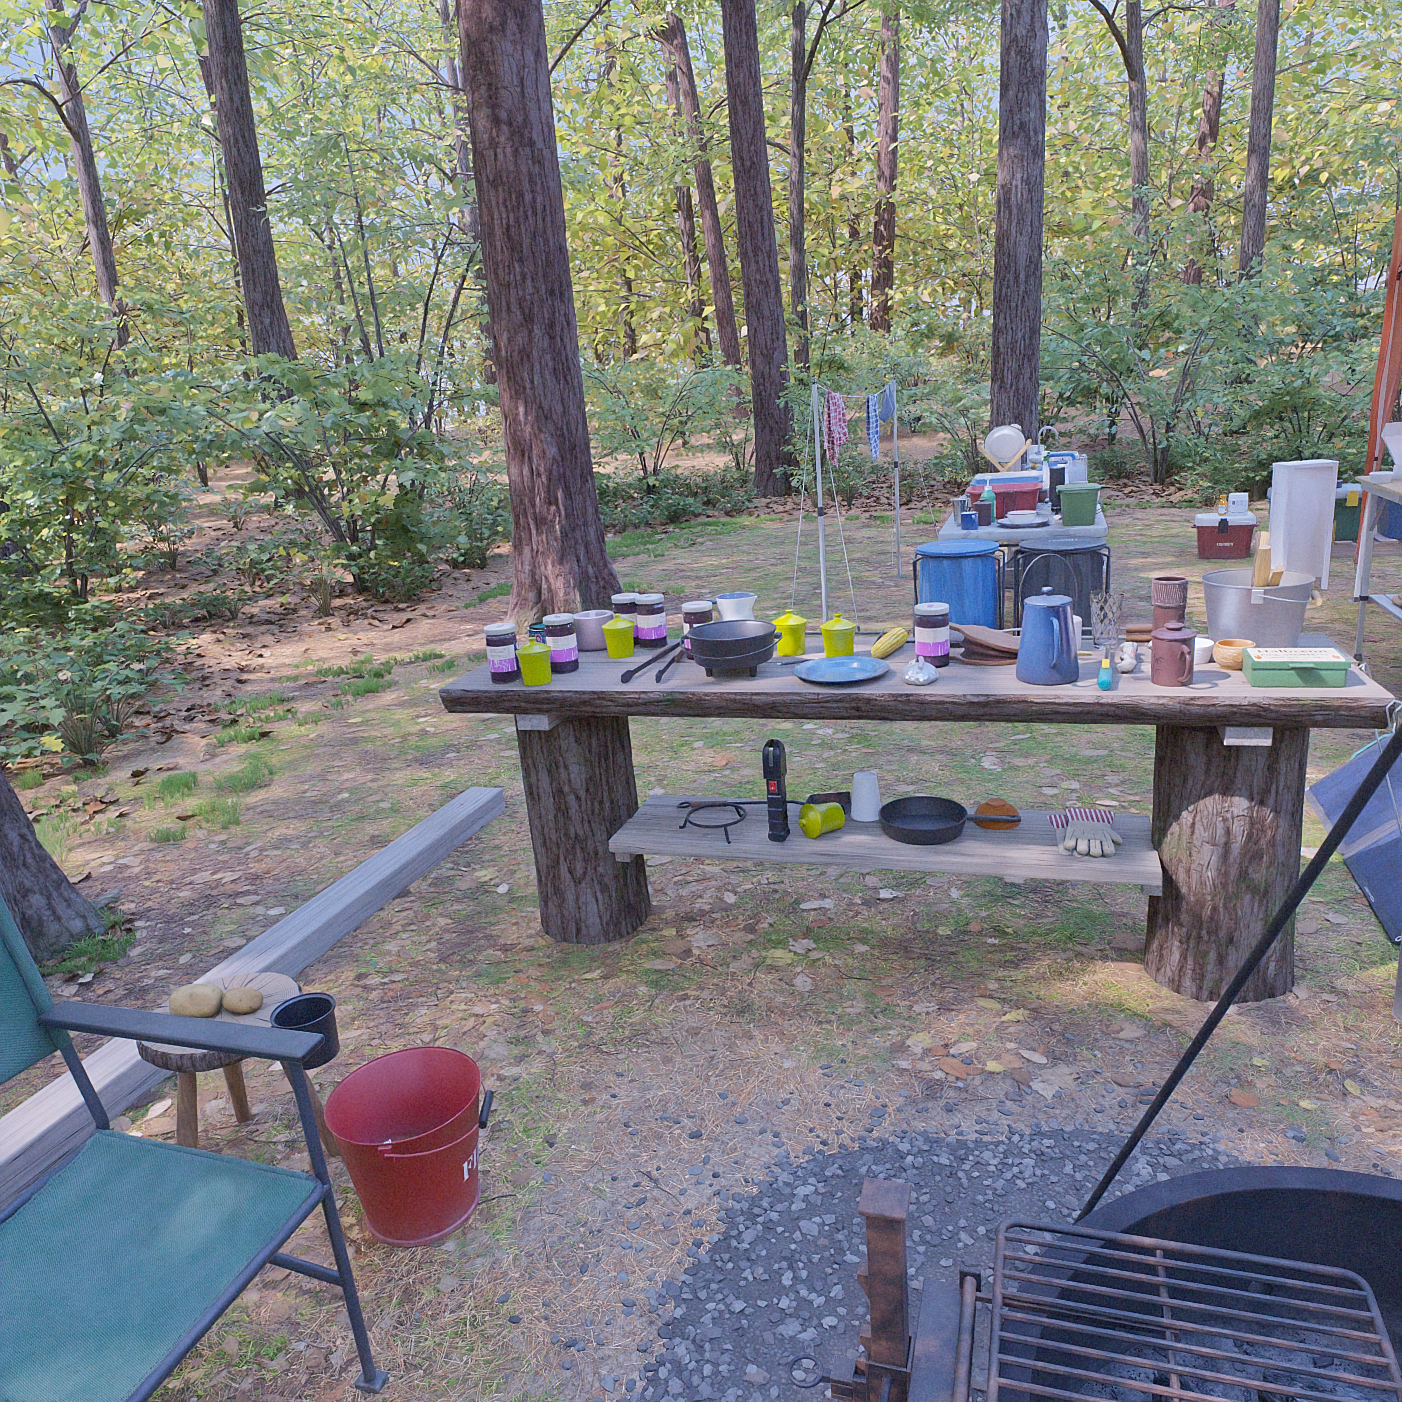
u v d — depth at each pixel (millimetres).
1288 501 6341
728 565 9325
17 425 9888
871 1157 2034
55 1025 1582
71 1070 1632
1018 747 4198
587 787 2813
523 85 6189
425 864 3492
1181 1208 1305
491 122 6225
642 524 12520
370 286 10451
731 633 2696
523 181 6336
